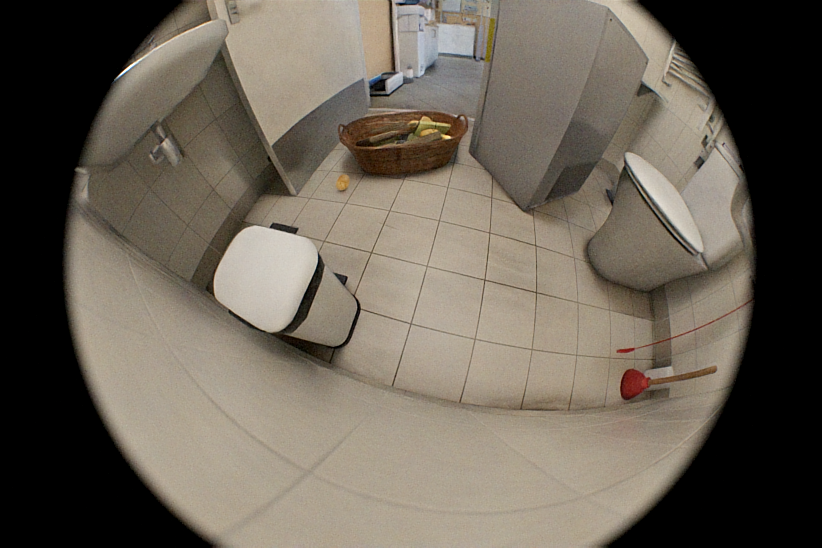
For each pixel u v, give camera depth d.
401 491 0.078
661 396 0.296
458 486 0.090
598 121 0.409
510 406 0.470
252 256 0.307
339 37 0.624
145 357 0.055
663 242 0.296
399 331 0.593
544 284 0.645
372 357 0.558
